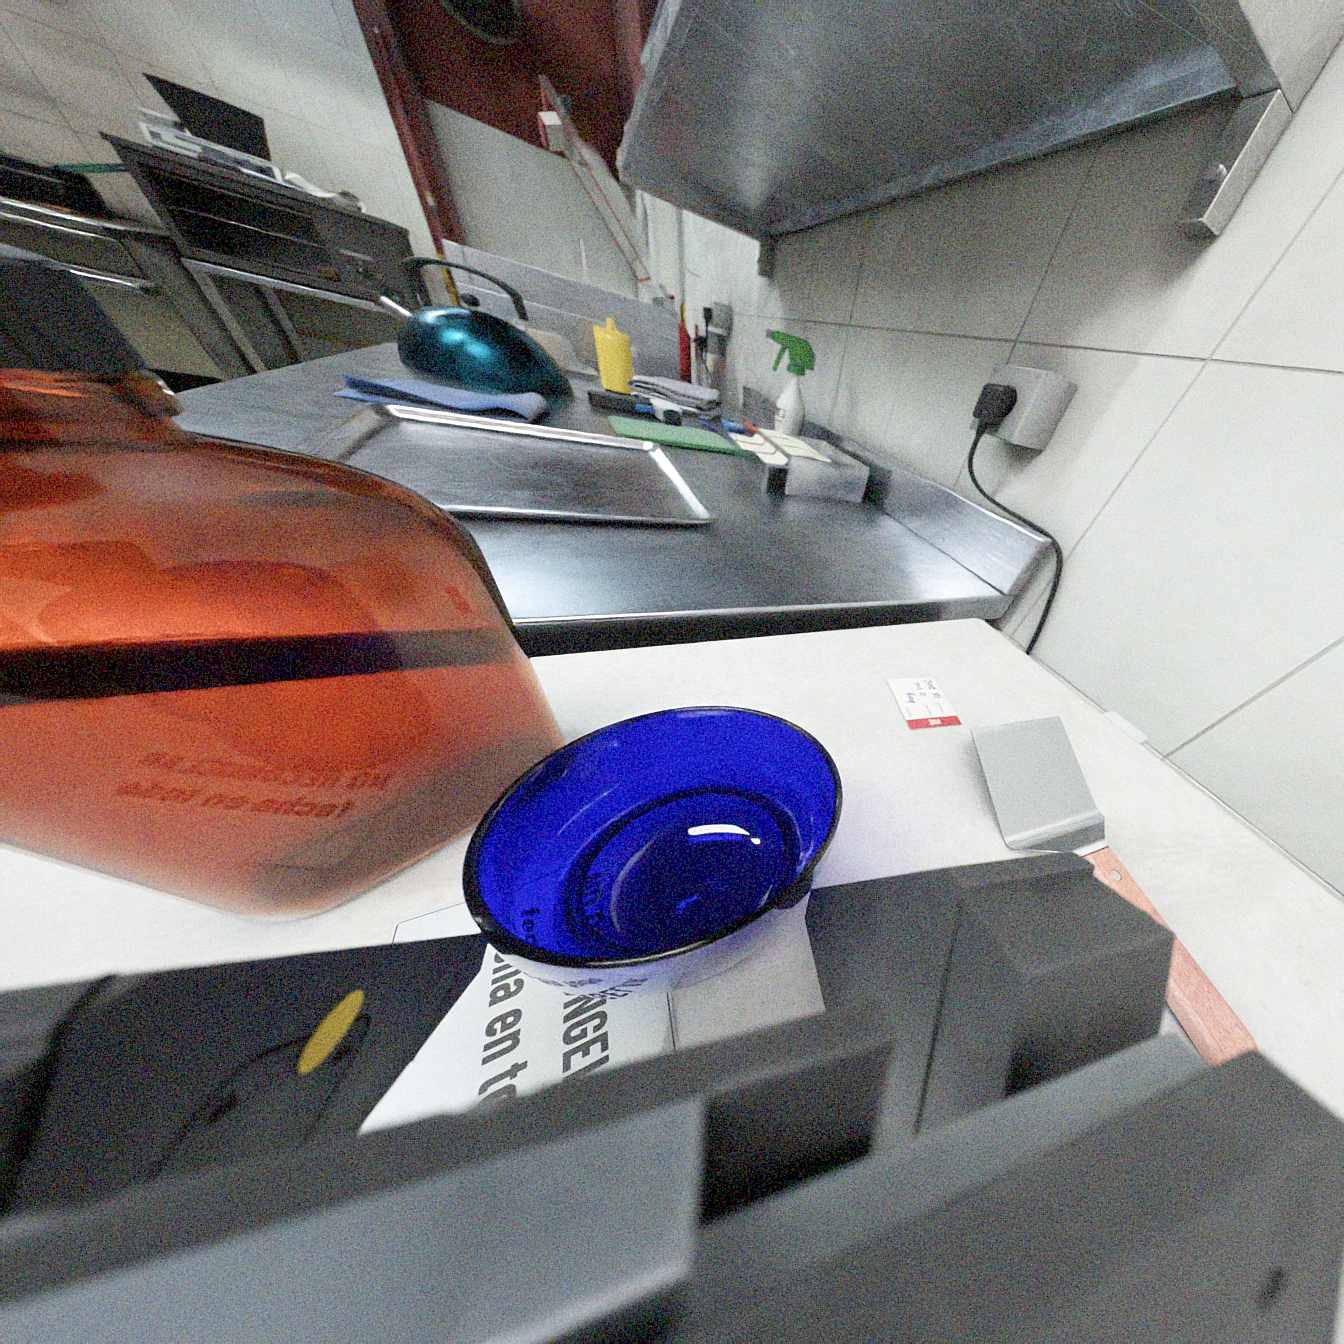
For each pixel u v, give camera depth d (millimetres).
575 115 2586
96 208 1687
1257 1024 176
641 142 718
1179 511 375
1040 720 275
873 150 536
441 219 2444
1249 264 312
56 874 128
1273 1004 185
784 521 543
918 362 639
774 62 428
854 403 813
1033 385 416
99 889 127
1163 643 403
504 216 2736
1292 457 309
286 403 466
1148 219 362
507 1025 124
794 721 259
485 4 2046
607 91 2575
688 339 1776
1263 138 283
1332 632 305
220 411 408
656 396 1012
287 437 396
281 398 475
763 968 151
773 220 927
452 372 750
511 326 793
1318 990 195
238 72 1922
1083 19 295
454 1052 117
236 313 2121
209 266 1891
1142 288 373
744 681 278
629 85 2307
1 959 112
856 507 692
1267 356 312
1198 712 386
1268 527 326
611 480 511
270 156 1905
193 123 1741
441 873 151
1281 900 234
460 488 392
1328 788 319
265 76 1953
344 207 1931
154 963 118
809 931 114
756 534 480
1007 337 499
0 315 56
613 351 1007
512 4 2252
